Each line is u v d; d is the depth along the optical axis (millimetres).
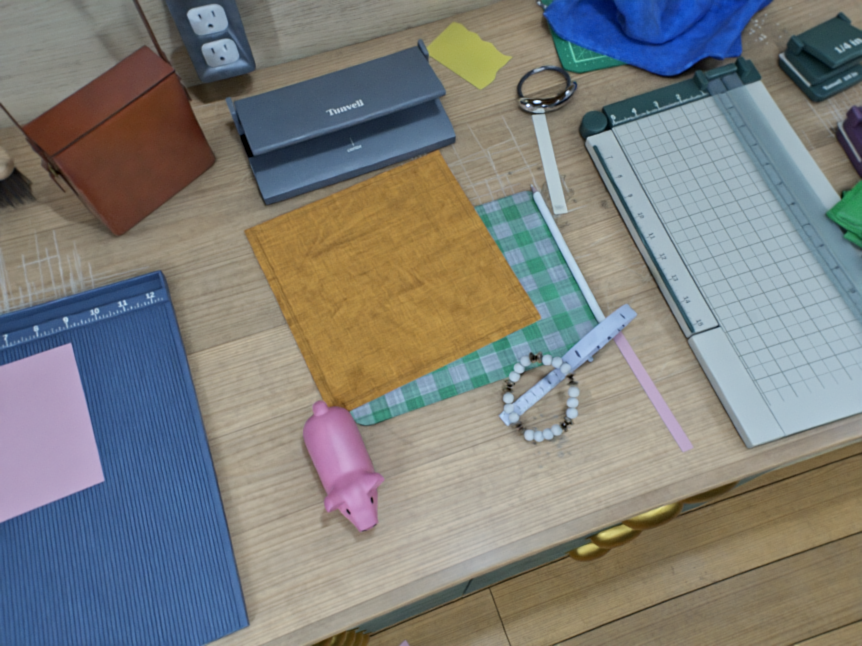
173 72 662
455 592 1186
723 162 758
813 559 1483
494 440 656
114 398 664
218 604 593
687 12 806
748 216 731
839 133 779
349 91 743
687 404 670
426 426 662
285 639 592
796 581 1466
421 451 652
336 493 581
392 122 778
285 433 660
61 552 611
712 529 1504
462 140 793
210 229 748
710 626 1432
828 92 796
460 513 630
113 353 682
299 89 752
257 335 700
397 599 603
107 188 686
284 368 686
